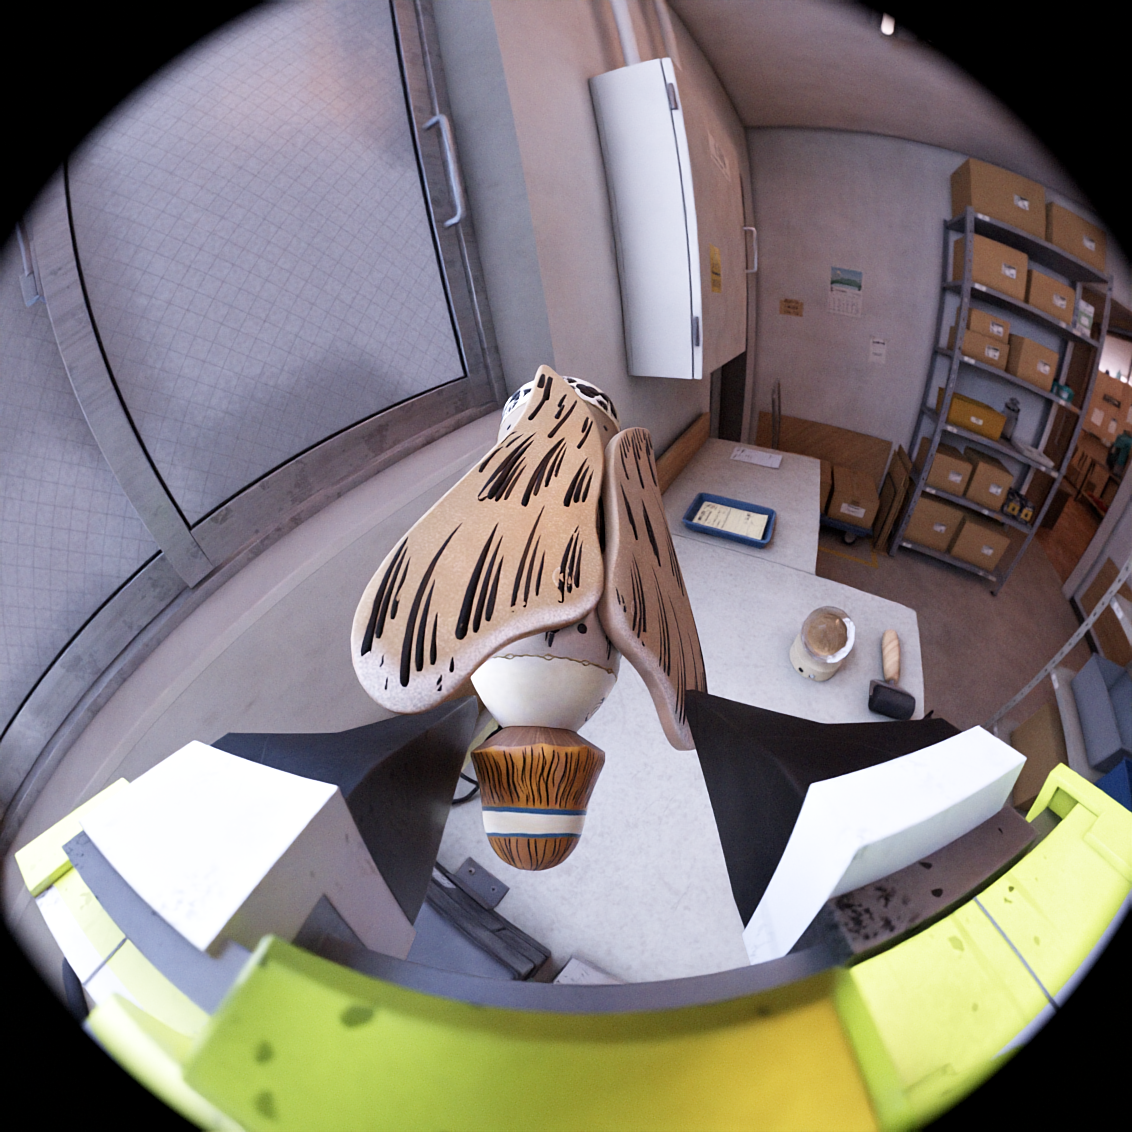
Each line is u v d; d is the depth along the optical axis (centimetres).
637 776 38.5
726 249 48.6
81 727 12.8
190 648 19.4
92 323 7.9
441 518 8.0
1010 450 86.2
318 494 33.5
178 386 17.6
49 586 11.3
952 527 134.4
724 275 50.7
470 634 7.1
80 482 12.8
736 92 52.7
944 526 137.9
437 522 7.9
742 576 60.4
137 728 14.0
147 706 15.1
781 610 53.2
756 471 89.1
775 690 43.2
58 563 12.0
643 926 25.6
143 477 17.1
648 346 53.4
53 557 11.4
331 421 32.3
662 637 10.0
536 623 7.8
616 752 41.3
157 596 21.7
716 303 49.9
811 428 189.2
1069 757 29.7
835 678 42.1
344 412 33.1
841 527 174.1
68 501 12.0
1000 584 120.1
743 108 63.9
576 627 8.7
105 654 16.9
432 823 6.2
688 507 79.1
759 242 132.1
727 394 176.2
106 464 14.7
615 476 10.9
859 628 47.2
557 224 32.9
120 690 16.5
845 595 52.7
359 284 27.7
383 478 36.0
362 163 19.1
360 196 21.6
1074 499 168.6
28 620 9.2
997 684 91.8
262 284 19.7
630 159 30.8
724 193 41.2
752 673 46.0
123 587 18.5
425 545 7.5
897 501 147.9
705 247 39.6
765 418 204.9
